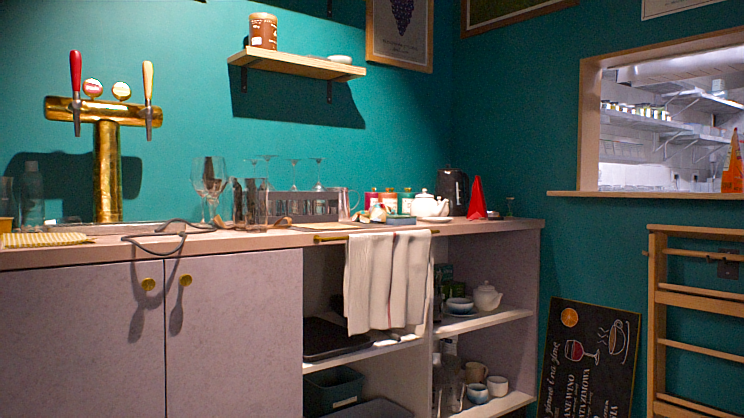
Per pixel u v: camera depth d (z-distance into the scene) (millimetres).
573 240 2056
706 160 4736
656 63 1981
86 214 1569
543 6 2116
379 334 1815
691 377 1726
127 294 1135
